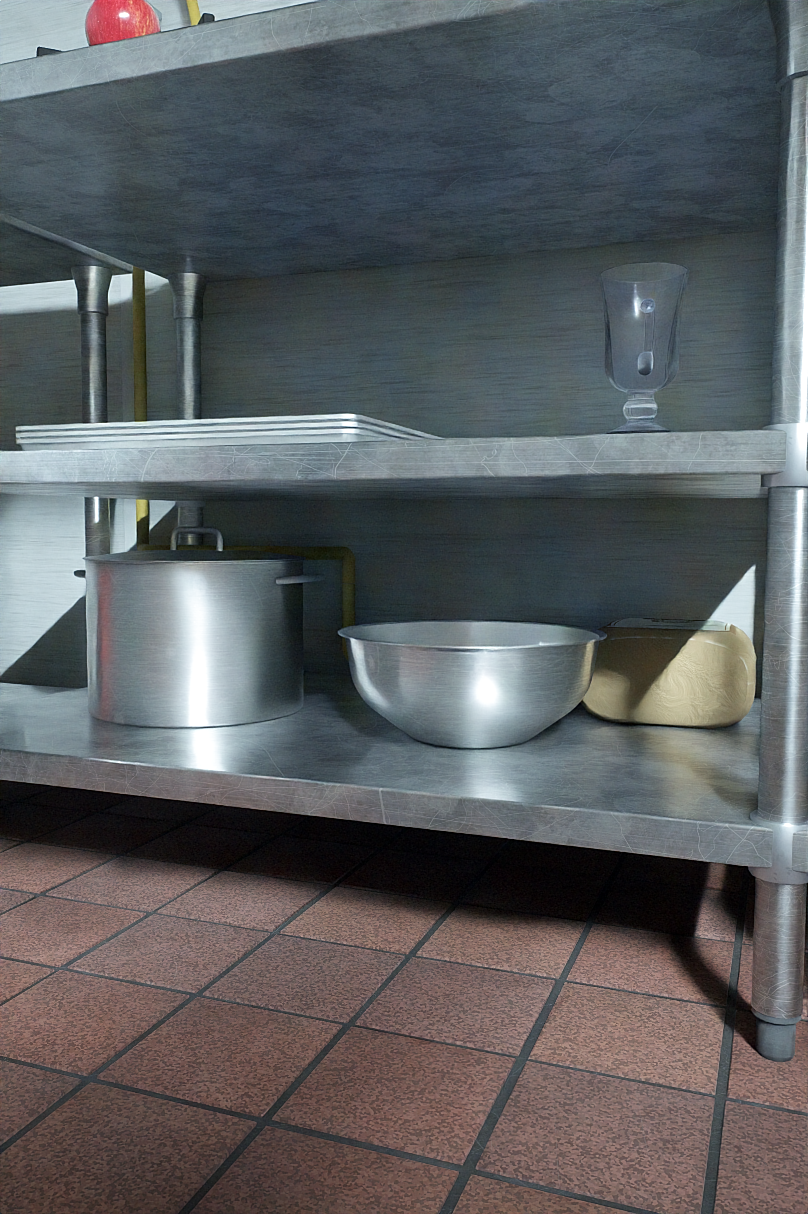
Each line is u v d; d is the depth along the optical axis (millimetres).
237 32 912
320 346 1698
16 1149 721
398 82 957
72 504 1902
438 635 1306
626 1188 681
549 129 1068
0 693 1709
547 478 893
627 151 1130
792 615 808
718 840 838
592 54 899
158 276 1800
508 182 1233
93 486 1115
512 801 900
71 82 978
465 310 1605
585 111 1022
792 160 787
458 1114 766
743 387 1466
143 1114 764
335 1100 784
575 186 1246
